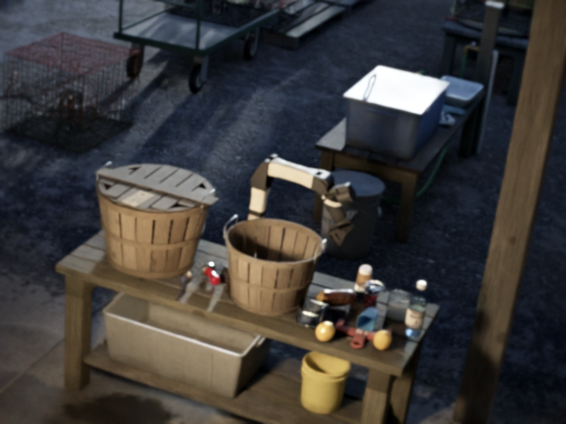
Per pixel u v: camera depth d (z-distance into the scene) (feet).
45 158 22.055
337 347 13.334
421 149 20.513
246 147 23.670
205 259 14.988
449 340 17.390
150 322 15.918
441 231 20.963
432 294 18.696
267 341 15.058
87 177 21.450
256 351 14.686
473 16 28.494
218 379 14.392
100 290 17.635
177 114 25.003
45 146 22.600
